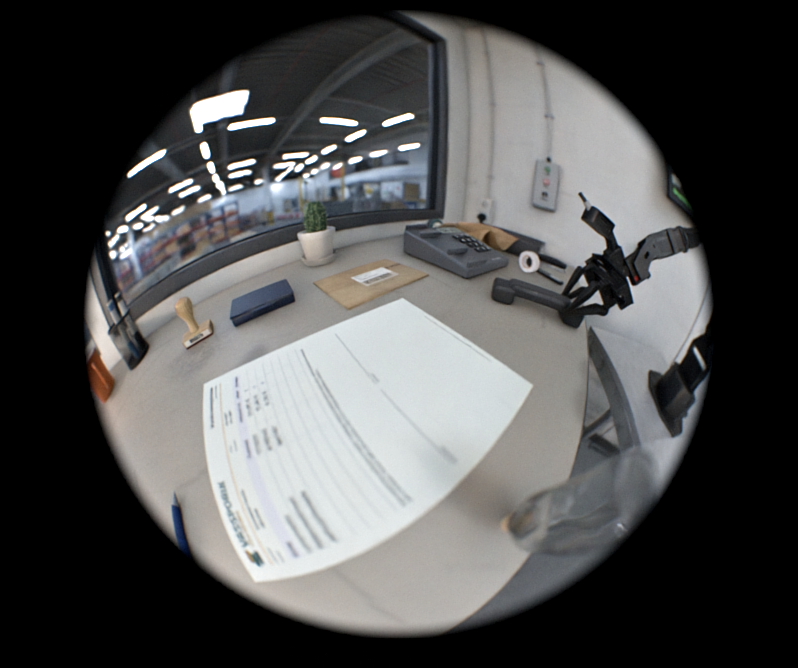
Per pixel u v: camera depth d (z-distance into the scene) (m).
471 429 0.130
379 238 0.623
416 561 0.052
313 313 0.254
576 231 0.534
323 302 0.277
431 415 0.142
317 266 0.405
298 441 0.116
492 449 0.115
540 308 0.283
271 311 0.257
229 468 0.081
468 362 0.187
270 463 0.097
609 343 0.276
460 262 0.350
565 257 0.628
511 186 0.657
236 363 0.171
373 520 0.076
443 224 0.606
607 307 0.166
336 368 0.178
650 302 0.323
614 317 0.513
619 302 0.140
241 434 0.109
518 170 0.587
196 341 0.184
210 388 0.136
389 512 0.081
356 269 0.374
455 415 0.141
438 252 0.377
